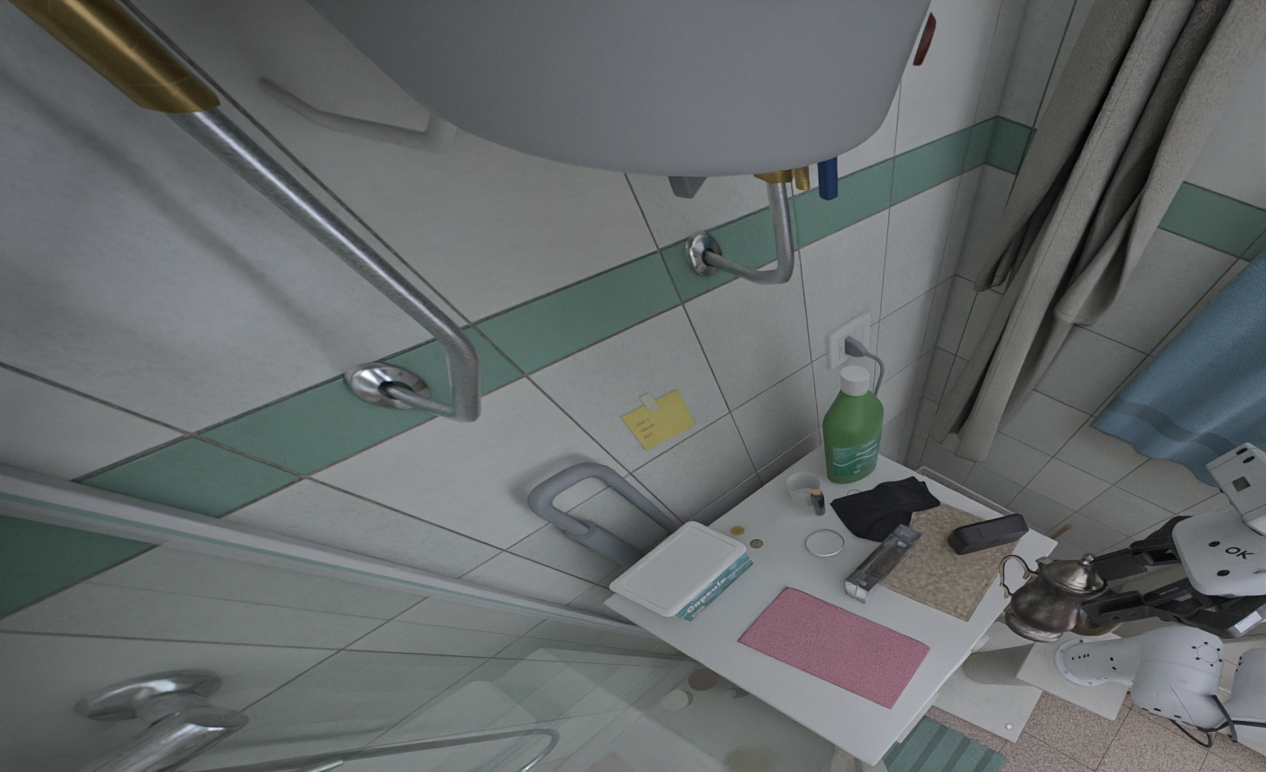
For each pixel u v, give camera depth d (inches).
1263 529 7.68
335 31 8.28
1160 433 33.26
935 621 26.67
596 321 15.81
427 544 17.05
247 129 8.31
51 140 7.13
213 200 8.57
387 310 11.51
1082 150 19.64
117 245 8.16
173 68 4.77
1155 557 12.26
